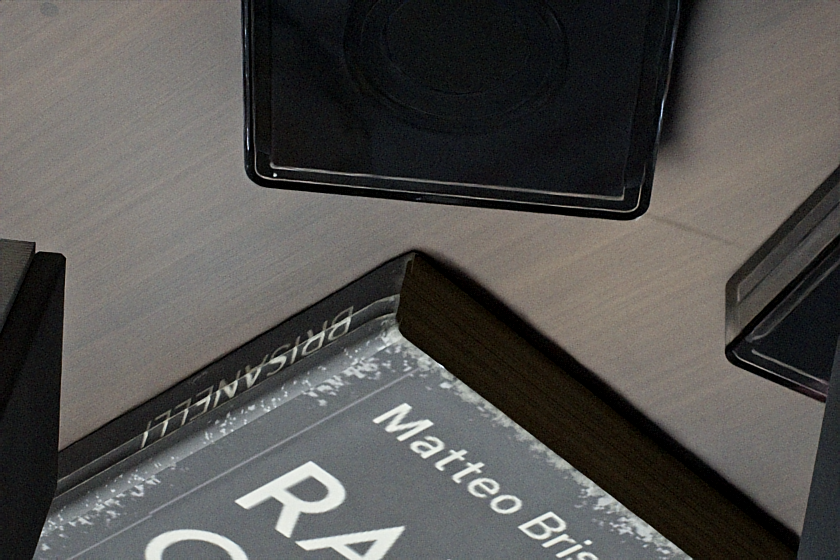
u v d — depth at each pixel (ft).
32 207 0.848
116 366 0.910
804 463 0.917
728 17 0.755
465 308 0.854
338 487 0.882
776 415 0.897
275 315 0.880
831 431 0.496
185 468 0.882
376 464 0.870
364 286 0.850
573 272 0.848
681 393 0.892
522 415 0.853
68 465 0.934
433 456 0.863
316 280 0.864
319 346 0.846
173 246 0.857
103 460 0.914
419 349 0.822
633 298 0.856
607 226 0.830
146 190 0.837
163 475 0.886
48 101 0.808
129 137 0.818
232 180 0.829
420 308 0.834
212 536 0.912
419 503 0.885
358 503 0.888
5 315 0.466
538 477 0.867
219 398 0.877
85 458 0.927
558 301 0.861
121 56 0.790
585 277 0.850
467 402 0.839
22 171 0.835
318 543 0.909
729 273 0.842
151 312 0.885
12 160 0.831
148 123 0.812
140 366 0.909
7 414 0.438
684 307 0.857
